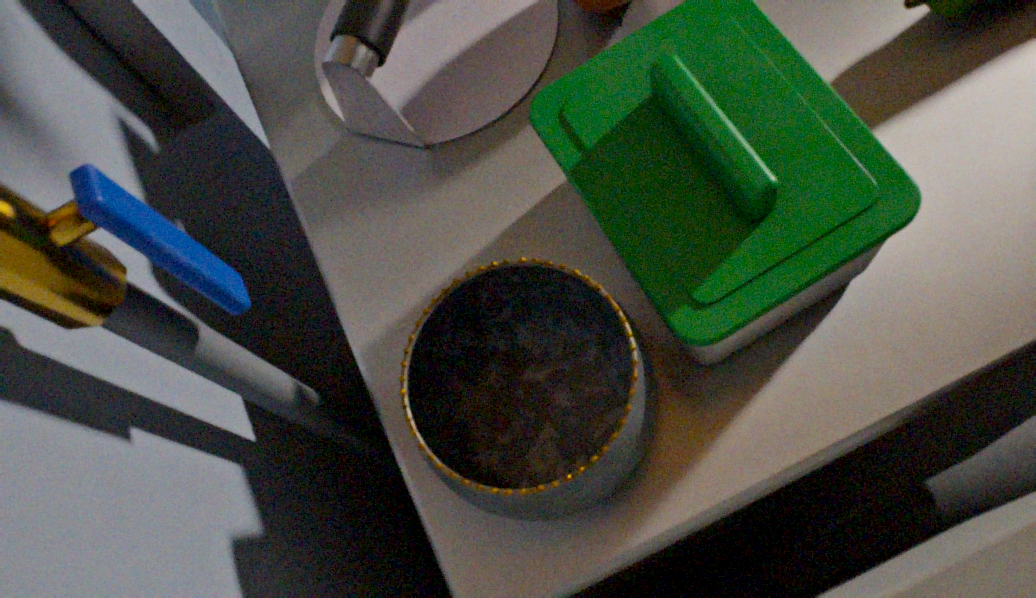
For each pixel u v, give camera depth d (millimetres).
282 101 532
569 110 403
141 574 323
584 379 432
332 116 520
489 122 493
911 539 1194
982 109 437
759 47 395
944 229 420
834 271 357
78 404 339
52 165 419
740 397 414
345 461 627
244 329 562
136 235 284
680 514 402
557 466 421
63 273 279
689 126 368
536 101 410
